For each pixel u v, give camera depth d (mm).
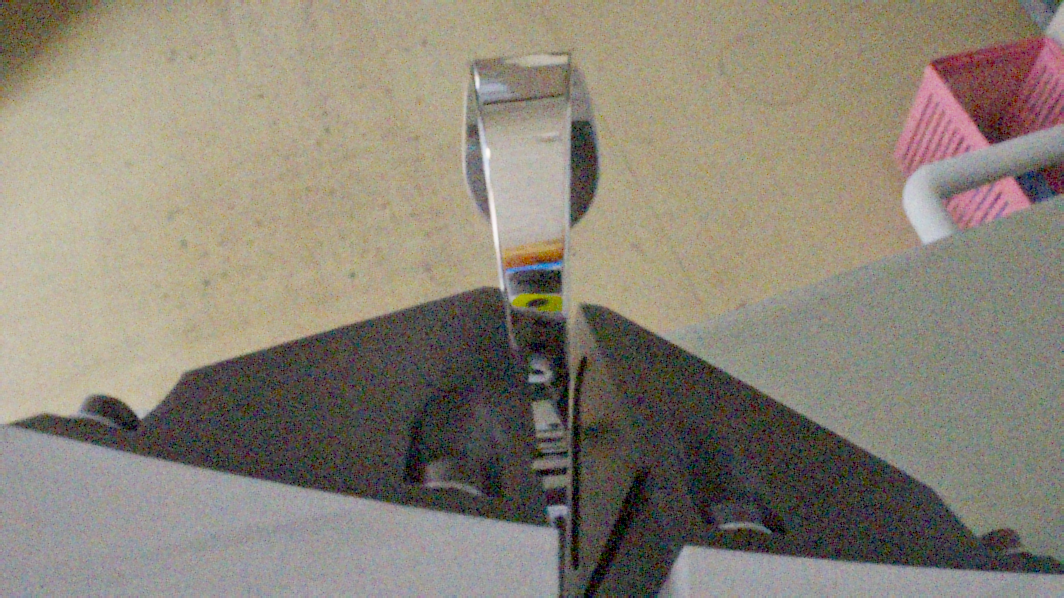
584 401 110
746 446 83
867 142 1437
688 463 80
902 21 1592
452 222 1358
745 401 95
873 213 1364
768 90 1491
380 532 55
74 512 51
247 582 50
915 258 293
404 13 1588
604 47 1539
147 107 1490
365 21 1579
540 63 97
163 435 62
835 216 1361
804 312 282
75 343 1262
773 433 87
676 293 1295
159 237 1353
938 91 1216
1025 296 284
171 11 1615
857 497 75
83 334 1270
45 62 1564
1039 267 290
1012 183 1116
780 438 86
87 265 1330
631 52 1533
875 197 1380
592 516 90
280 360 81
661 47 1540
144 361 1247
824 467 81
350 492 61
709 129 1446
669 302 1288
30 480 52
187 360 1248
